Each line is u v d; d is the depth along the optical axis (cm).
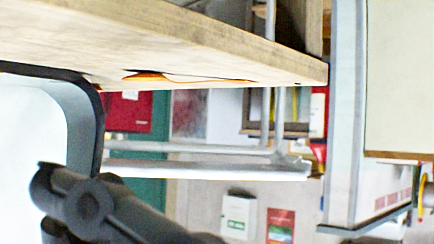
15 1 15.4
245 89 207.8
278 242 357.9
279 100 138.6
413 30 142.8
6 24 19.2
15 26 19.7
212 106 235.7
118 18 19.2
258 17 252.0
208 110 235.6
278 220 359.6
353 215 148.1
